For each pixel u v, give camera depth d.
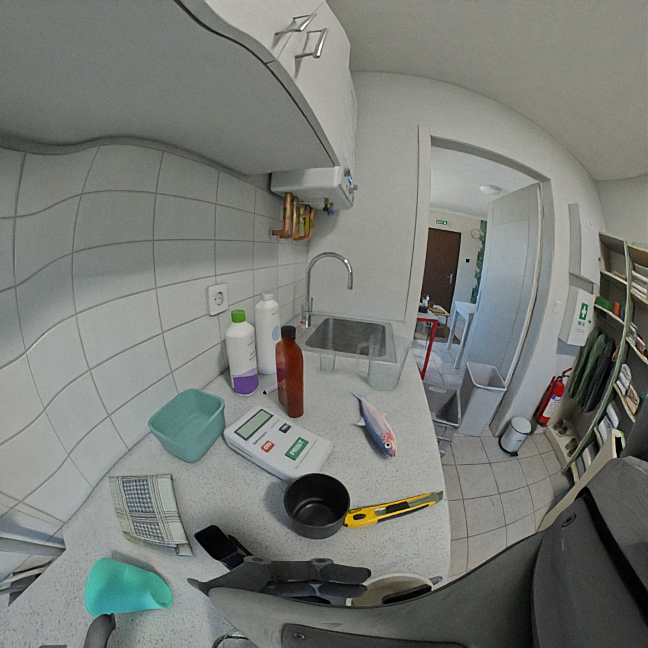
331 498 0.258
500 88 0.422
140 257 0.301
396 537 0.208
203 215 0.448
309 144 0.386
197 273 0.472
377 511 0.253
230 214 0.550
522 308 1.261
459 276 4.878
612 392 0.398
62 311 0.130
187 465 0.291
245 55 0.088
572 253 0.818
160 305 0.372
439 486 0.294
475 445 1.297
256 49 0.080
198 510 0.210
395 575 0.098
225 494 0.258
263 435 0.357
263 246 0.771
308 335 0.962
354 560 0.173
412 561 0.157
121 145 0.145
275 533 0.210
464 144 0.877
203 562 0.110
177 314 0.424
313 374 0.663
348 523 0.227
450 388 1.307
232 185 0.523
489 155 0.886
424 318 1.879
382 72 0.785
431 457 0.364
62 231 0.088
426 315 1.917
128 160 0.188
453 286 4.972
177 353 0.431
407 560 0.161
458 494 0.920
